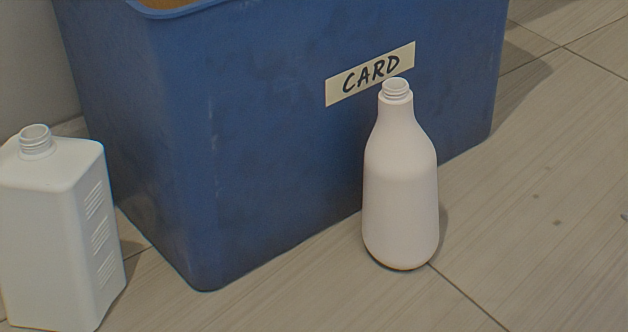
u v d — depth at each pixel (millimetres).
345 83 957
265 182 937
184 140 847
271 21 854
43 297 891
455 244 1021
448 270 986
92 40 913
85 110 1022
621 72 1340
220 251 934
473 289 963
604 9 1511
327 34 911
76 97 1105
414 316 930
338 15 910
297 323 921
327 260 996
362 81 974
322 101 946
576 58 1372
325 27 905
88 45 929
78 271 870
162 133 856
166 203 922
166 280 970
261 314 930
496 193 1098
